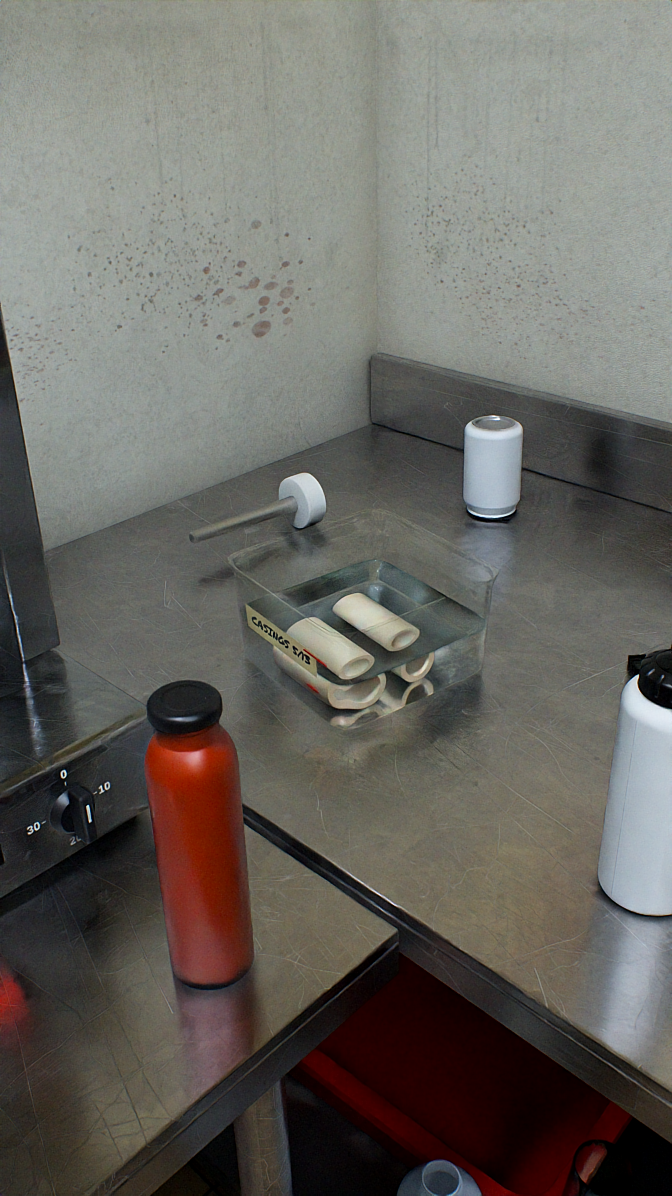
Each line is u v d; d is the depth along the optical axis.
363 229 1.384
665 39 1.053
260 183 1.236
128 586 1.096
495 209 1.263
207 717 0.552
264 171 1.235
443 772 0.817
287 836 0.762
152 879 0.724
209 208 1.195
